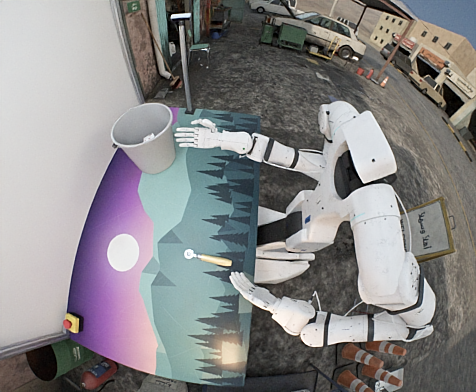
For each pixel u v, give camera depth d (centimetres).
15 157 23.8
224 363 45.8
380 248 20.9
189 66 276.7
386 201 22.9
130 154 60.1
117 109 73.4
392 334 23.7
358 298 126.5
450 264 145.9
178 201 72.5
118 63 60.5
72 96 41.4
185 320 52.0
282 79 282.6
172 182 76.2
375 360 67.6
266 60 323.2
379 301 21.1
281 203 163.1
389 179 23.6
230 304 56.6
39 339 23.5
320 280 133.4
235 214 72.7
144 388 58.6
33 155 30.8
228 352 48.0
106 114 65.8
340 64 422.7
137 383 75.6
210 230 68.5
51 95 31.5
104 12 34.4
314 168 62.9
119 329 45.7
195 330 50.8
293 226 67.5
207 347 48.2
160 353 44.4
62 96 36.6
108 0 32.0
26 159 28.2
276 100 242.4
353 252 147.3
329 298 126.2
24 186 28.7
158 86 236.1
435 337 94.1
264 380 82.6
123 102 76.7
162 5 144.2
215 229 68.9
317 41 434.7
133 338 45.2
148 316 50.5
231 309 55.8
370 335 27.5
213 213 71.8
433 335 96.2
